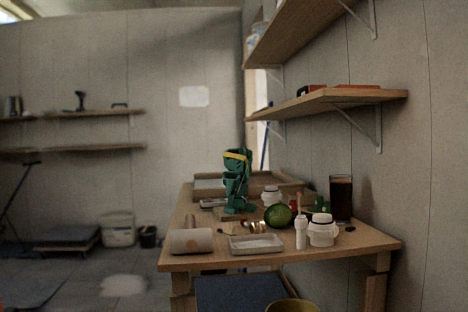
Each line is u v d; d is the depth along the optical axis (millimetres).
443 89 603
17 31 3057
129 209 3340
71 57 3156
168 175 3364
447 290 596
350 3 933
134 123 3286
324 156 1296
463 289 550
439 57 605
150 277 2439
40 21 3082
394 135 799
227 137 3407
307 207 1195
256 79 3633
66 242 2759
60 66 3149
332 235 753
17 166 3164
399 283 778
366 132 947
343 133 1109
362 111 964
